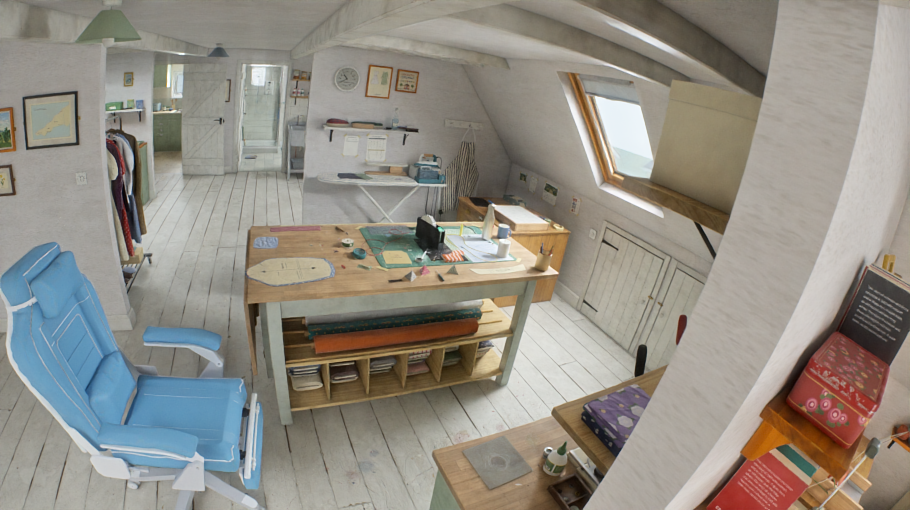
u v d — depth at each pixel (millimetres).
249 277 1824
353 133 3974
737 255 336
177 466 1170
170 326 2594
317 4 1617
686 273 3087
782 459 487
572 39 1416
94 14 1312
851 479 1119
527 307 2549
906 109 379
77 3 1004
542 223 3646
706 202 517
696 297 2790
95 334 1223
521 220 3619
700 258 2769
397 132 3991
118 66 3835
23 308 816
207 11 1720
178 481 1120
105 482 1313
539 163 4290
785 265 290
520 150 4490
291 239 2309
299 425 2123
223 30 2771
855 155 232
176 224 4222
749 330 323
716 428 347
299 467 1854
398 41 2865
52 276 914
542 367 3064
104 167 1968
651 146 2483
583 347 3404
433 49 3013
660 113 2191
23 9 789
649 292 3207
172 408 1363
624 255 3450
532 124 3791
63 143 1711
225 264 3625
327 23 2067
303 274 1952
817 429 379
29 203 1698
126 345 2253
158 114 6906
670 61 1534
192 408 1403
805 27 240
